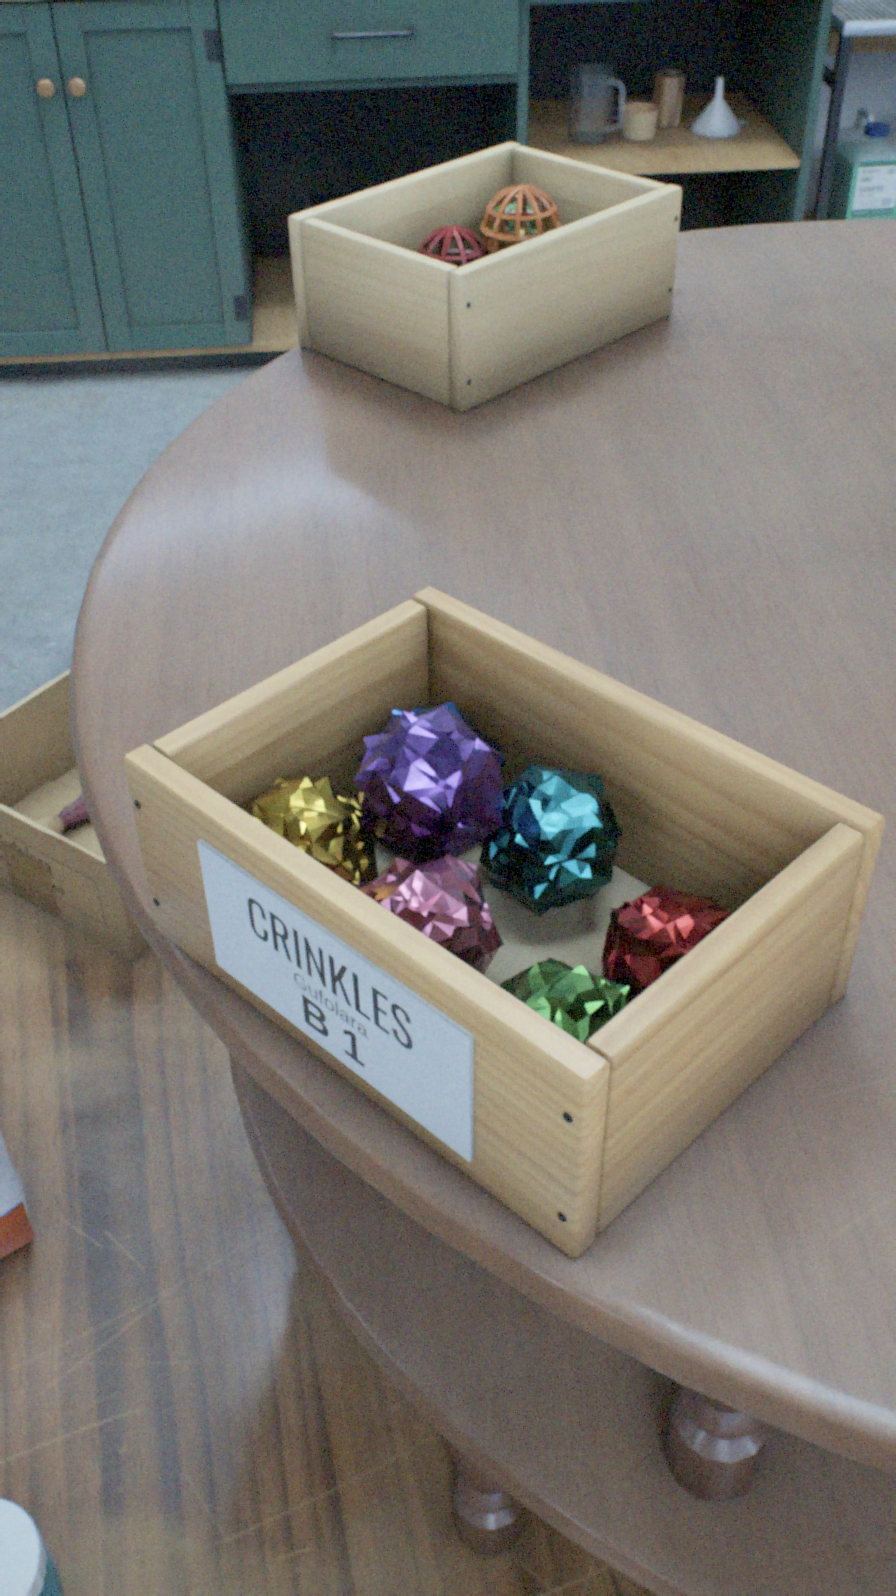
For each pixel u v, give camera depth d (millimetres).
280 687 434
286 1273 818
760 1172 382
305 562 618
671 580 603
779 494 657
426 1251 601
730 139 3466
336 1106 401
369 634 454
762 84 3592
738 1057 384
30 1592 631
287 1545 706
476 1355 566
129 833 487
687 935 384
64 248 3306
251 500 660
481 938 395
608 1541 514
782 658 559
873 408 722
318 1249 604
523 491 663
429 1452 739
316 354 781
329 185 3835
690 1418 502
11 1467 737
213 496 663
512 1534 694
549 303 735
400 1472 732
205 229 3306
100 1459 739
